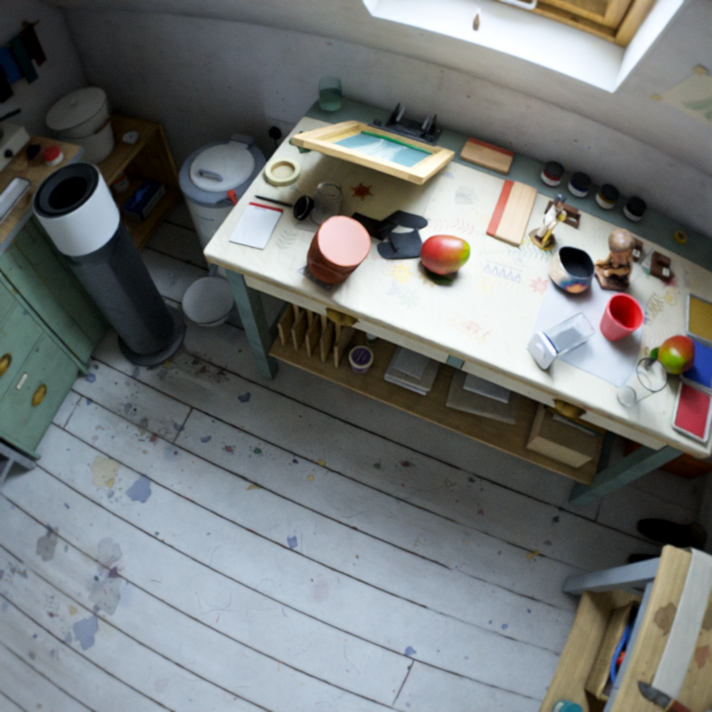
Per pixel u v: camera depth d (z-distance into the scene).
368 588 1.908
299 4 1.290
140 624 1.815
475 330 1.370
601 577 1.603
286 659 1.787
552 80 1.247
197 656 1.776
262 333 1.911
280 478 2.080
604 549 1.966
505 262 1.463
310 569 1.934
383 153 1.394
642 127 1.279
